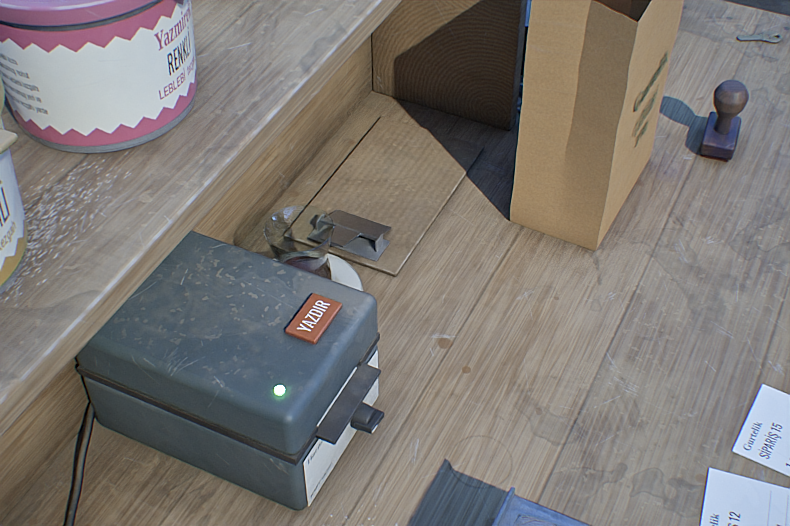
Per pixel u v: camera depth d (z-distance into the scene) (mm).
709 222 990
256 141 543
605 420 829
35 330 445
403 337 891
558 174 934
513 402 842
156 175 516
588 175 914
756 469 797
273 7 623
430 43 1059
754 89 1137
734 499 777
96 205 500
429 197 1009
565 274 942
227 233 941
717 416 832
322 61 585
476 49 1038
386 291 929
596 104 865
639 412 835
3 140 397
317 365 717
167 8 495
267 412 693
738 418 830
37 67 488
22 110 519
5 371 429
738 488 784
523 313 910
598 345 884
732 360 872
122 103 508
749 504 774
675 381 857
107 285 464
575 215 949
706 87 1140
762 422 826
